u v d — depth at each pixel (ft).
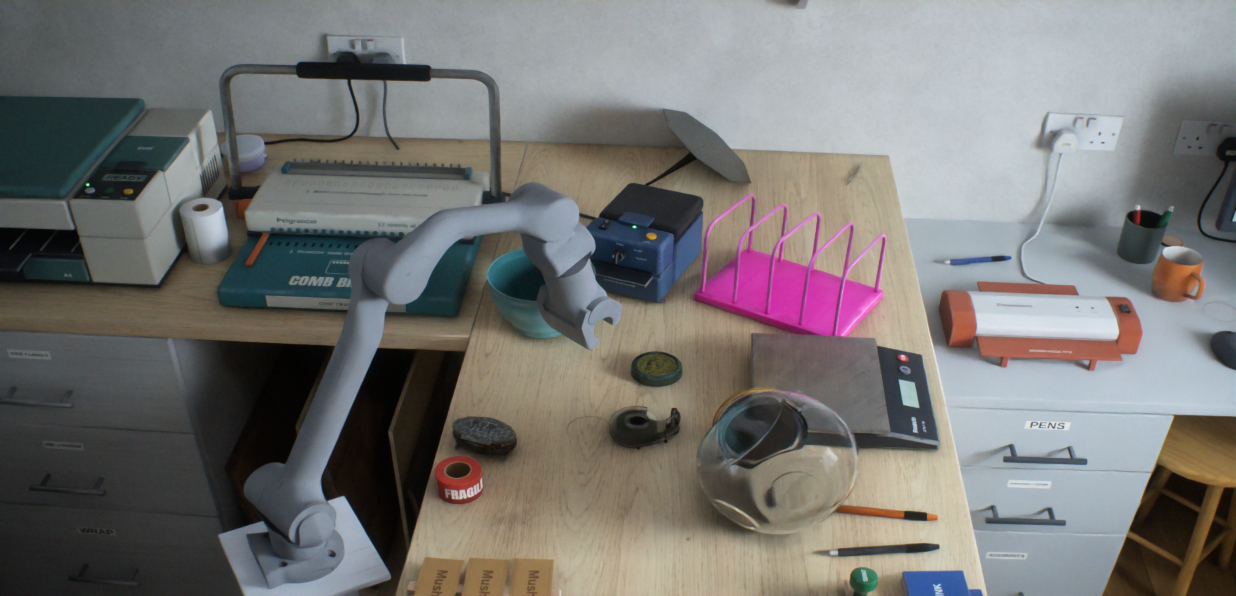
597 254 6.708
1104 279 7.991
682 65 7.976
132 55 8.085
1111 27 7.665
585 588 5.052
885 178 8.027
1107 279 7.992
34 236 6.807
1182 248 7.783
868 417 5.773
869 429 5.704
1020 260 8.143
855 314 6.637
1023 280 7.961
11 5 7.884
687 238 6.888
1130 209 8.483
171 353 6.676
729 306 6.704
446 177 7.259
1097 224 8.572
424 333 6.508
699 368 6.306
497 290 6.266
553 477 5.607
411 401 7.645
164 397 6.876
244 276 6.672
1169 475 8.912
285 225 6.963
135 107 7.233
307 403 7.362
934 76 7.939
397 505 8.644
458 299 6.590
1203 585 8.813
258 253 6.849
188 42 8.012
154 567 7.817
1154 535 9.244
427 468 7.855
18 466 7.300
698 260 7.156
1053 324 7.220
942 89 7.993
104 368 6.763
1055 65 7.847
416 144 8.296
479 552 5.207
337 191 7.121
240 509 7.833
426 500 5.462
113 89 8.250
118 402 6.919
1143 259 8.118
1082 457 7.195
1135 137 8.136
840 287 6.276
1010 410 7.000
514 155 8.187
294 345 8.576
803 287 6.844
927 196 8.498
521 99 8.179
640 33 7.850
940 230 8.463
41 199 6.448
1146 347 7.371
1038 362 7.228
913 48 7.826
